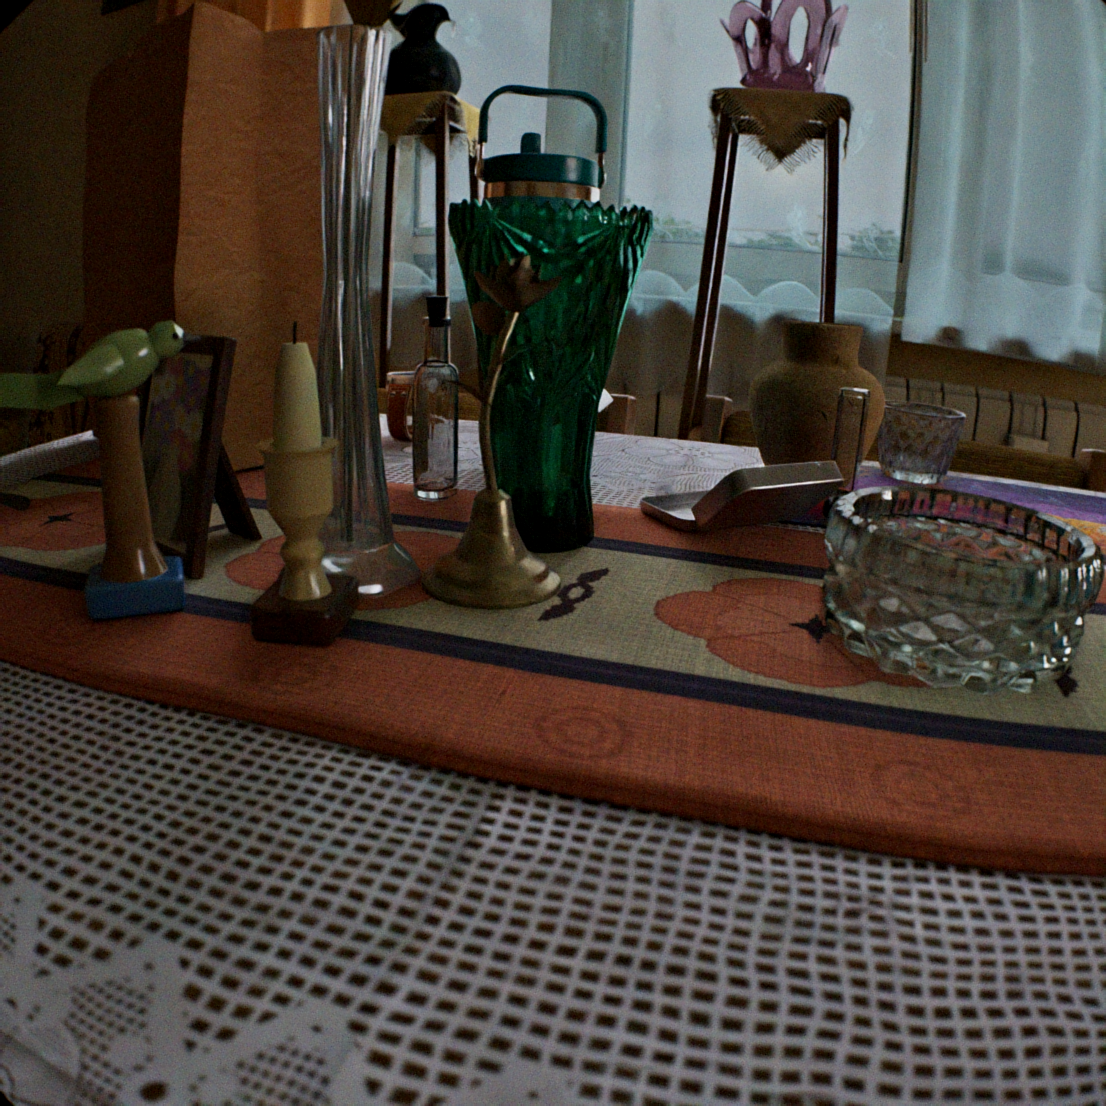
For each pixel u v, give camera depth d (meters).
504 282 0.369
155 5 1.943
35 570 0.405
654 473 0.676
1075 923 0.196
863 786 0.259
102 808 0.230
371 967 0.182
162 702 0.289
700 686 0.323
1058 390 1.713
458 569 0.401
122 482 0.343
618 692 0.316
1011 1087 0.146
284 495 0.328
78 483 0.577
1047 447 1.637
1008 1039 0.159
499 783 0.261
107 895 0.193
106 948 0.175
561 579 0.431
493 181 0.563
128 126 0.567
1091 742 0.284
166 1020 0.158
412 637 0.355
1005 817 0.241
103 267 0.648
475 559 0.401
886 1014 0.171
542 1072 0.157
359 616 0.374
